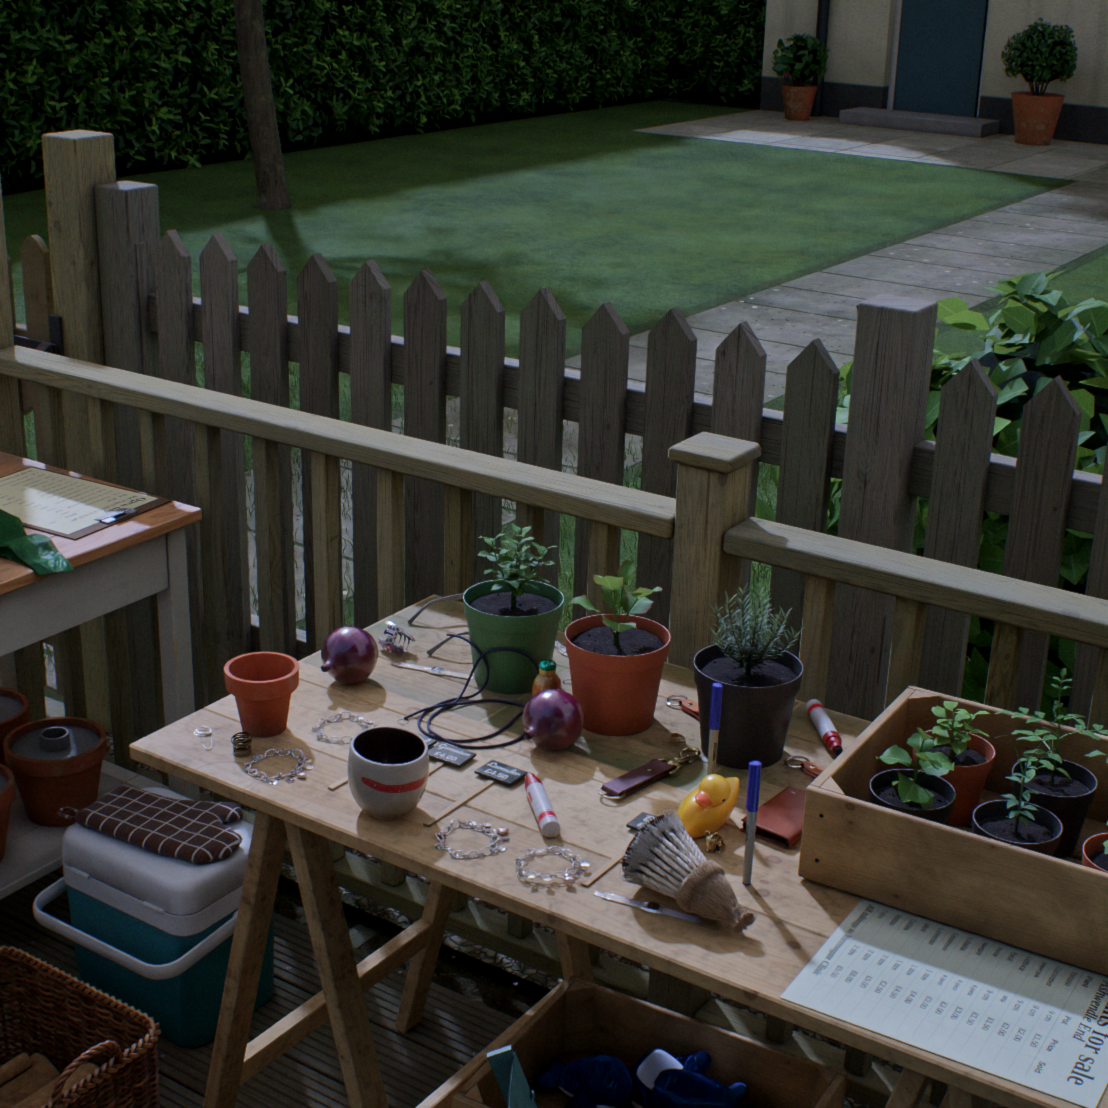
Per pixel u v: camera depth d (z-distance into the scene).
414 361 2.888
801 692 2.274
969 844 1.650
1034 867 1.619
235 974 2.107
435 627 2.368
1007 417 3.060
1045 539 2.342
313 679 2.197
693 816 1.822
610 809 1.900
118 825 2.606
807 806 1.737
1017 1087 1.459
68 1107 2.201
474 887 1.753
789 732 2.091
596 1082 2.169
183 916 2.511
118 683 3.101
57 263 3.254
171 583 2.809
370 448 2.556
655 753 2.030
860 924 1.692
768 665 2.031
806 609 2.233
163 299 3.190
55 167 3.181
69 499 2.815
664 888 1.697
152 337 3.280
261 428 2.671
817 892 1.748
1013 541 2.369
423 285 2.831
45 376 2.933
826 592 2.211
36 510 2.760
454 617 2.401
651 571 2.736
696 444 2.256
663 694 2.184
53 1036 2.626
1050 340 3.112
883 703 2.578
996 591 2.065
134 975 2.617
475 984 2.838
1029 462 2.323
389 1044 2.633
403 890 2.830
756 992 1.584
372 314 2.911
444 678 2.214
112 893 2.580
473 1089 2.065
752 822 1.730
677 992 2.521
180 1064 2.571
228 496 3.241
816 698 2.266
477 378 2.823
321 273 2.949
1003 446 3.000
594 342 2.670
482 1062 2.237
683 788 1.949
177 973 2.494
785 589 2.603
